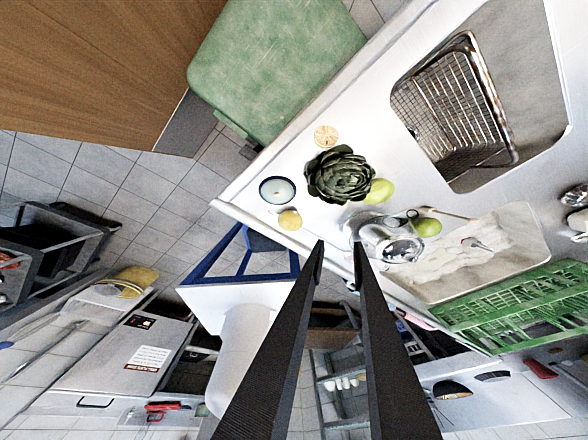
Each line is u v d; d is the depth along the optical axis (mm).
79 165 1016
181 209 1220
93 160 1004
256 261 1567
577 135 290
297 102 416
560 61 233
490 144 393
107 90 412
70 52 319
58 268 1096
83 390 971
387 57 221
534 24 219
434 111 404
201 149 999
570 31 216
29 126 356
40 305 1099
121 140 550
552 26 213
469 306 544
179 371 1598
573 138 293
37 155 974
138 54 403
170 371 1271
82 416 1113
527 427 1077
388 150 289
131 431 1187
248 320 445
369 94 243
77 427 1081
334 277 1761
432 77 349
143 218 1247
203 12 439
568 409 1026
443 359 1162
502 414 1154
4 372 1082
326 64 379
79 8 288
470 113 364
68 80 347
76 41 314
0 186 1064
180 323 1565
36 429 1001
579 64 235
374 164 302
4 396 1022
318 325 2047
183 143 822
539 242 460
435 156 479
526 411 1107
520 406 1133
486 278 550
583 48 226
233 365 343
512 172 324
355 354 2075
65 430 1051
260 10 329
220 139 974
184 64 511
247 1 324
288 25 343
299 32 349
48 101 349
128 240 1355
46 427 1023
